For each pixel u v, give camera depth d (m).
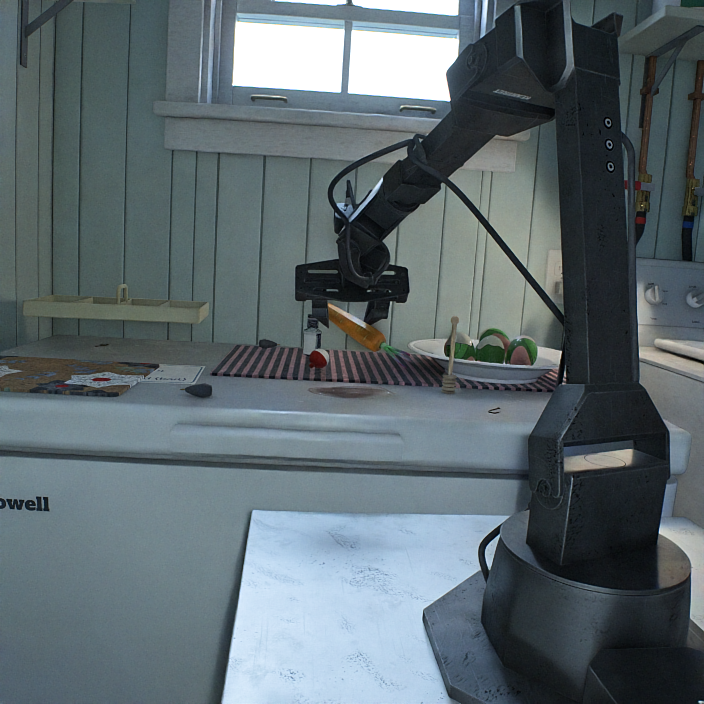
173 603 0.761
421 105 1.349
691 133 1.308
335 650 0.417
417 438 0.738
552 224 1.340
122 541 0.746
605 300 0.401
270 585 0.495
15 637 0.759
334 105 1.341
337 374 0.966
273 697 0.367
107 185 1.286
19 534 0.739
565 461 0.400
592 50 0.405
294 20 1.332
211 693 0.782
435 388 0.925
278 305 1.341
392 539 0.592
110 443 0.723
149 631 0.765
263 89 1.329
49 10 1.098
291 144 1.277
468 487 0.755
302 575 0.515
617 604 0.355
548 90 0.414
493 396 0.893
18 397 0.723
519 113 0.498
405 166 0.597
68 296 1.160
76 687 0.773
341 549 0.565
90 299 1.148
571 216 0.404
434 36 1.379
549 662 0.373
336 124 1.259
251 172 1.297
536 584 0.378
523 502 0.761
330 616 0.457
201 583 0.758
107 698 0.777
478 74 0.445
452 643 0.417
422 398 0.852
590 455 0.416
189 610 0.763
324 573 0.520
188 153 1.285
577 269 0.400
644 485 0.403
